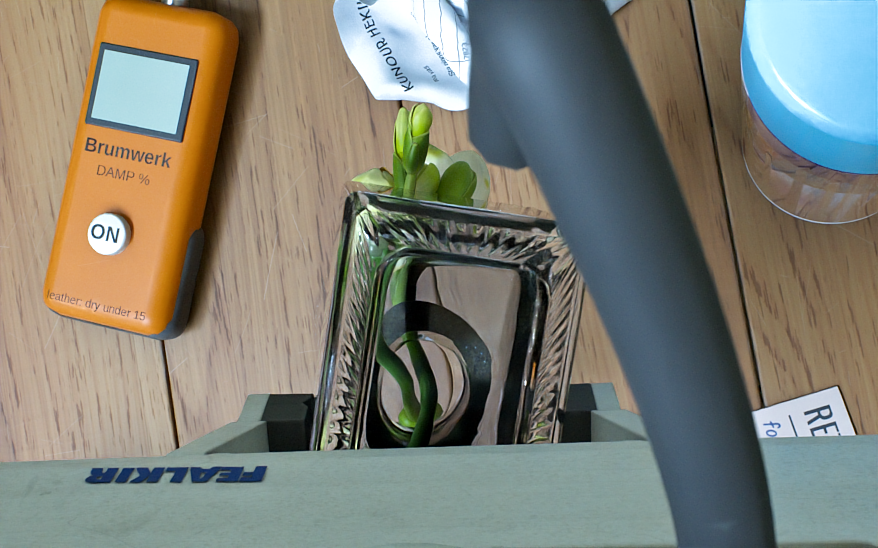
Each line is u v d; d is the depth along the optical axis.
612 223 0.053
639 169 0.052
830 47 0.270
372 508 0.204
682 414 0.062
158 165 0.492
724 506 0.067
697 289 0.057
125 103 0.495
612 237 0.054
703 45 0.468
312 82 0.506
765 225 0.460
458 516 0.201
